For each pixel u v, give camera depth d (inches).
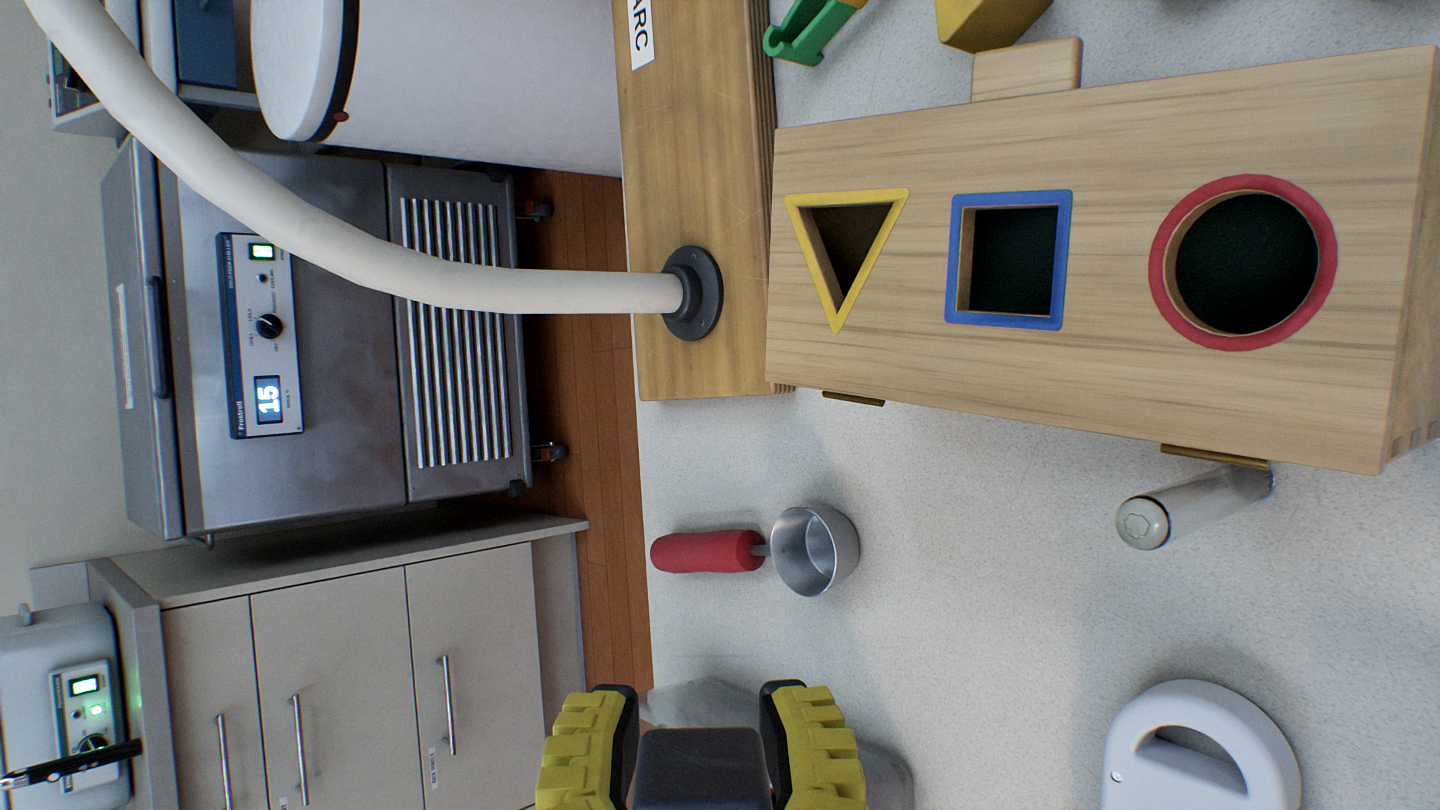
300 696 62.60
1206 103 9.14
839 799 7.75
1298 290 11.51
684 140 19.92
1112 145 9.90
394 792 67.01
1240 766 11.86
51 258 71.48
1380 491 11.25
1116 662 14.03
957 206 11.44
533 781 75.01
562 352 80.50
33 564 70.43
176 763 57.32
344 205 66.42
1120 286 9.95
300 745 60.92
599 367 76.25
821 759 8.38
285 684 61.94
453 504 94.67
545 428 83.64
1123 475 13.76
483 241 73.94
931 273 11.82
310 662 63.11
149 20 56.94
